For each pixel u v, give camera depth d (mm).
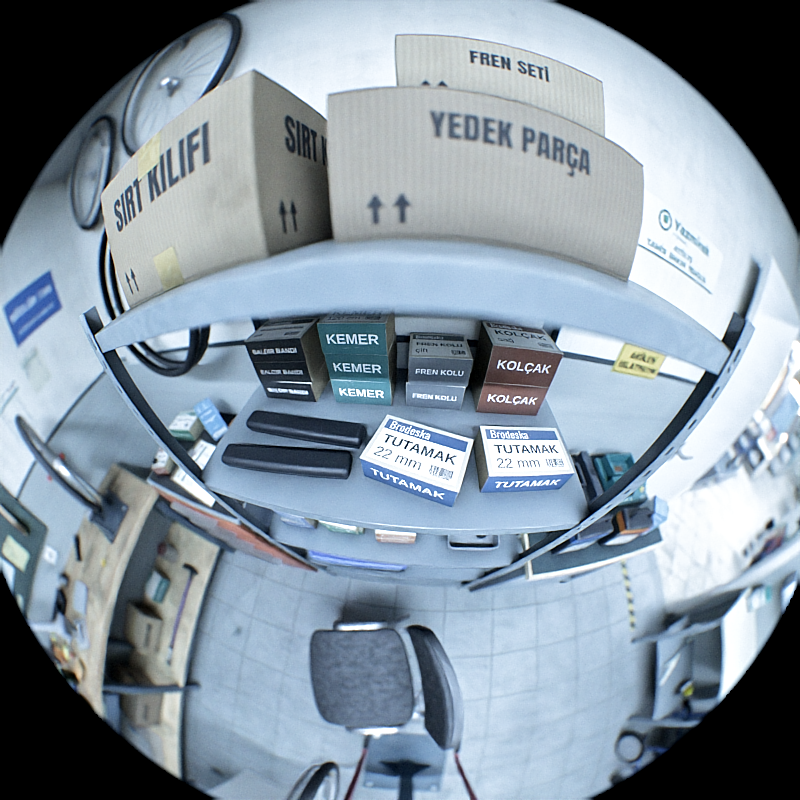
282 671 724
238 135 78
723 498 1038
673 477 803
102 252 245
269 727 382
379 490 406
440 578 856
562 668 660
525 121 89
